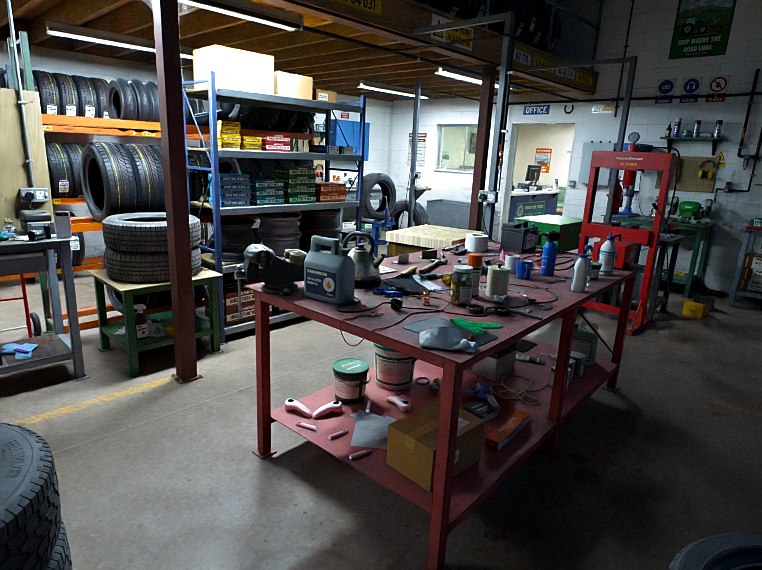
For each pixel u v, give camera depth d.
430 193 8.986
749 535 1.165
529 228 3.411
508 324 1.914
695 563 1.075
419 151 9.011
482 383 2.726
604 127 6.751
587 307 4.924
